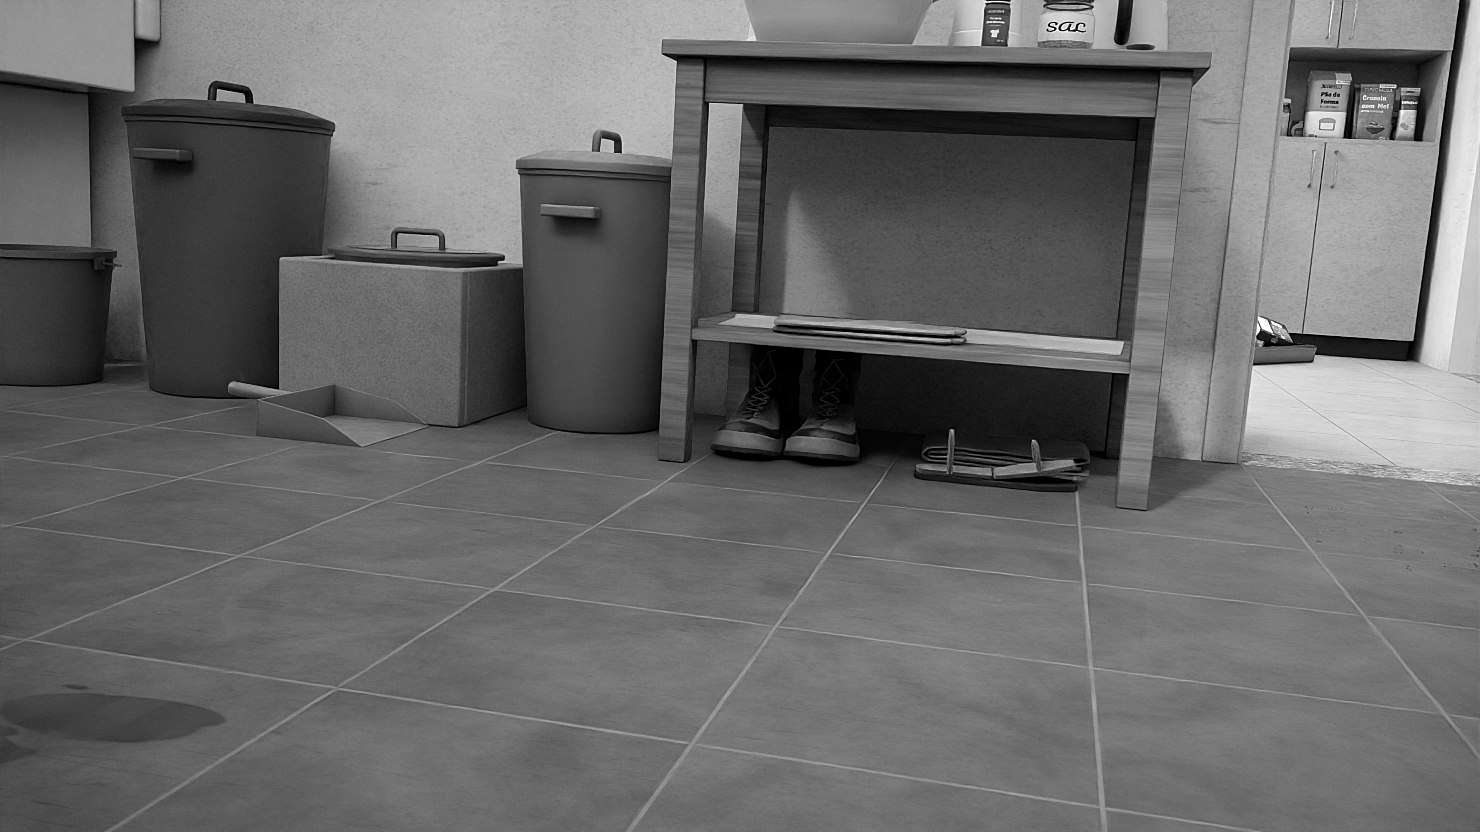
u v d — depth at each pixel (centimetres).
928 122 231.6
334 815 81.6
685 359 201.7
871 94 190.2
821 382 222.3
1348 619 138.1
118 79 262.8
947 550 158.1
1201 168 228.0
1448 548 174.7
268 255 239.5
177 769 86.8
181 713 95.9
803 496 184.6
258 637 113.4
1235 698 112.0
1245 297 228.0
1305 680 117.7
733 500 179.3
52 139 269.9
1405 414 320.3
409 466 189.9
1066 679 114.4
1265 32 221.5
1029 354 189.4
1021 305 238.7
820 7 194.2
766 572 143.6
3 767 85.7
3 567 129.6
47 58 244.1
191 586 126.8
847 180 243.5
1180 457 235.5
